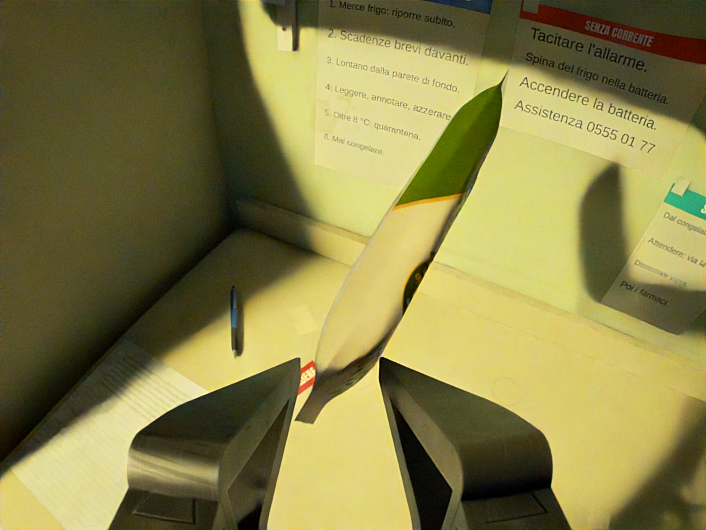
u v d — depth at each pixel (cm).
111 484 38.8
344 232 64.9
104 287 53.6
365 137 52.6
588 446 44.4
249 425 8.2
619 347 51.0
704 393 47.2
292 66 50.7
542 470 6.4
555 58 35.0
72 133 40.2
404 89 45.7
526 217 49.0
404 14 39.6
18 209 36.8
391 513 39.4
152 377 50.2
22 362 42.5
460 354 55.4
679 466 41.1
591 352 54.2
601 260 47.0
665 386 50.5
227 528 6.6
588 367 53.7
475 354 55.5
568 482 41.1
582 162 40.8
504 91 40.4
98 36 37.6
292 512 39.1
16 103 32.3
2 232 35.7
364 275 13.5
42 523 34.2
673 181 35.9
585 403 49.2
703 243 37.5
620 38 30.3
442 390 10.0
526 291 56.3
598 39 31.5
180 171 60.4
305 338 56.6
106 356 51.9
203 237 72.1
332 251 67.5
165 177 57.9
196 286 62.9
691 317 43.5
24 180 36.4
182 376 50.8
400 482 42.1
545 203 46.5
